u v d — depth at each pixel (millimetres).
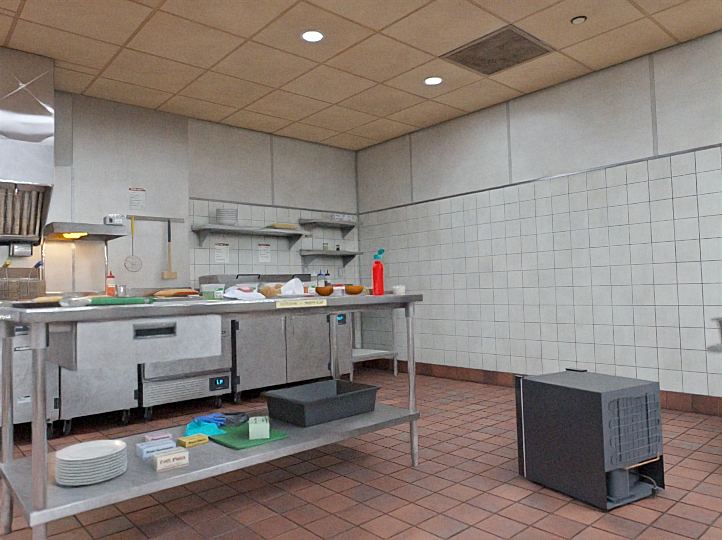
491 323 4907
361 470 2690
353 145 6125
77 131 4323
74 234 3840
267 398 2700
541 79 4310
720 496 2241
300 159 5819
